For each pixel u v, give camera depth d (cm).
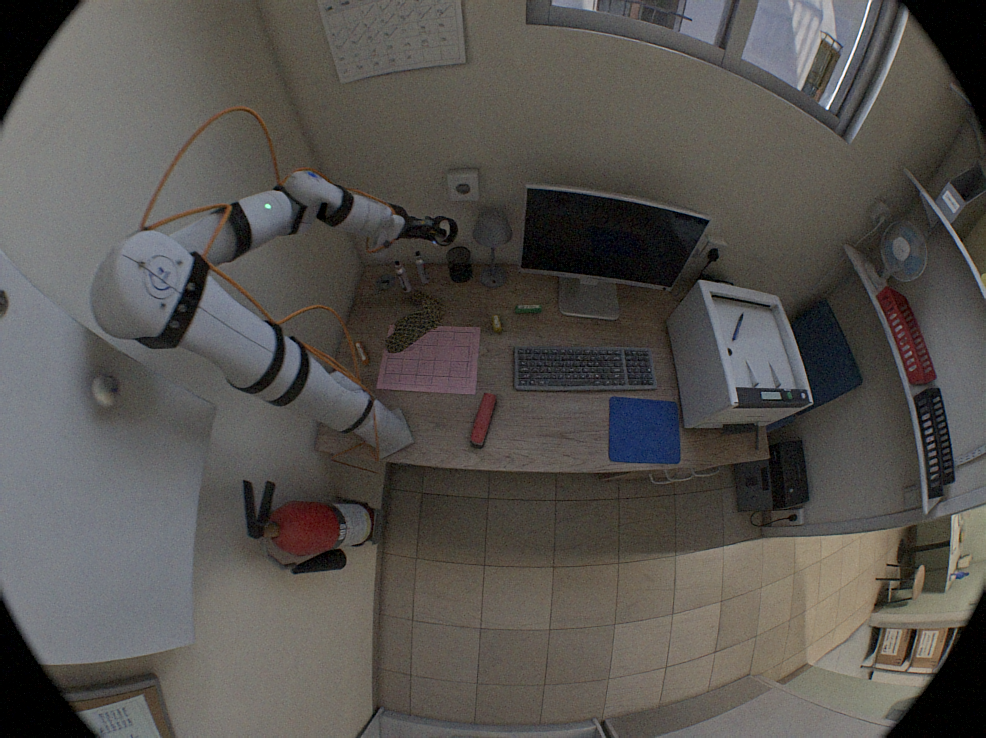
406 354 92.7
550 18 39.3
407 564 127.5
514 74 50.1
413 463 79.0
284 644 49.7
